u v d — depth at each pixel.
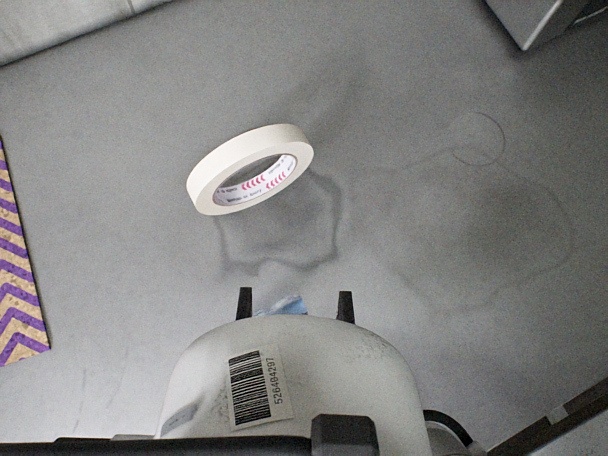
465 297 0.489
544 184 0.528
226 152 0.401
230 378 0.133
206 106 0.535
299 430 0.118
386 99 0.548
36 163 0.507
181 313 0.471
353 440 0.093
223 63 0.551
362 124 0.538
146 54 0.549
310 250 0.495
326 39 0.566
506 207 0.519
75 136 0.517
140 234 0.491
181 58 0.550
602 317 0.490
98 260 0.482
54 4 0.500
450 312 0.484
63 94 0.530
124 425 0.441
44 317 0.464
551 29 0.540
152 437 0.139
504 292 0.493
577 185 0.530
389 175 0.522
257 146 0.401
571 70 0.571
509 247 0.506
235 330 0.148
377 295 0.486
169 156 0.516
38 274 0.475
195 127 0.527
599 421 0.505
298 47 0.561
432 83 0.557
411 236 0.505
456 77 0.561
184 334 0.466
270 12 0.573
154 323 0.468
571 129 0.549
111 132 0.521
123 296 0.473
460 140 0.538
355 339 0.146
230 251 0.491
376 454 0.092
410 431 0.130
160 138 0.522
